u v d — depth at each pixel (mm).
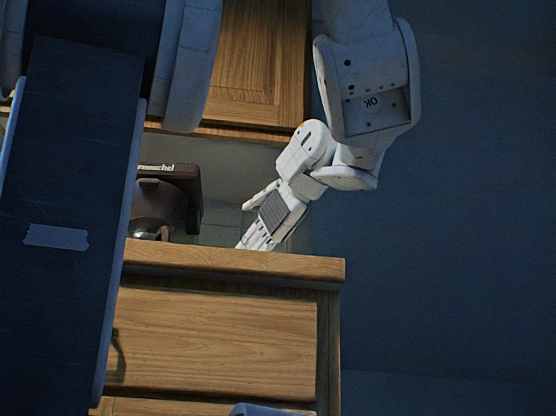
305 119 1826
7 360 616
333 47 1027
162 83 745
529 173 3681
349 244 4250
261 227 1454
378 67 1027
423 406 5654
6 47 713
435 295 4721
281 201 1417
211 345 1175
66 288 645
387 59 1026
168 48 731
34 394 613
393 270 4478
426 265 4422
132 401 1115
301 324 1213
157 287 1212
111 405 1108
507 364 5571
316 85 3211
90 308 644
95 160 685
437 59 2557
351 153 1196
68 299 642
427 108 3314
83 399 621
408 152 3568
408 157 3598
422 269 4461
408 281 4583
